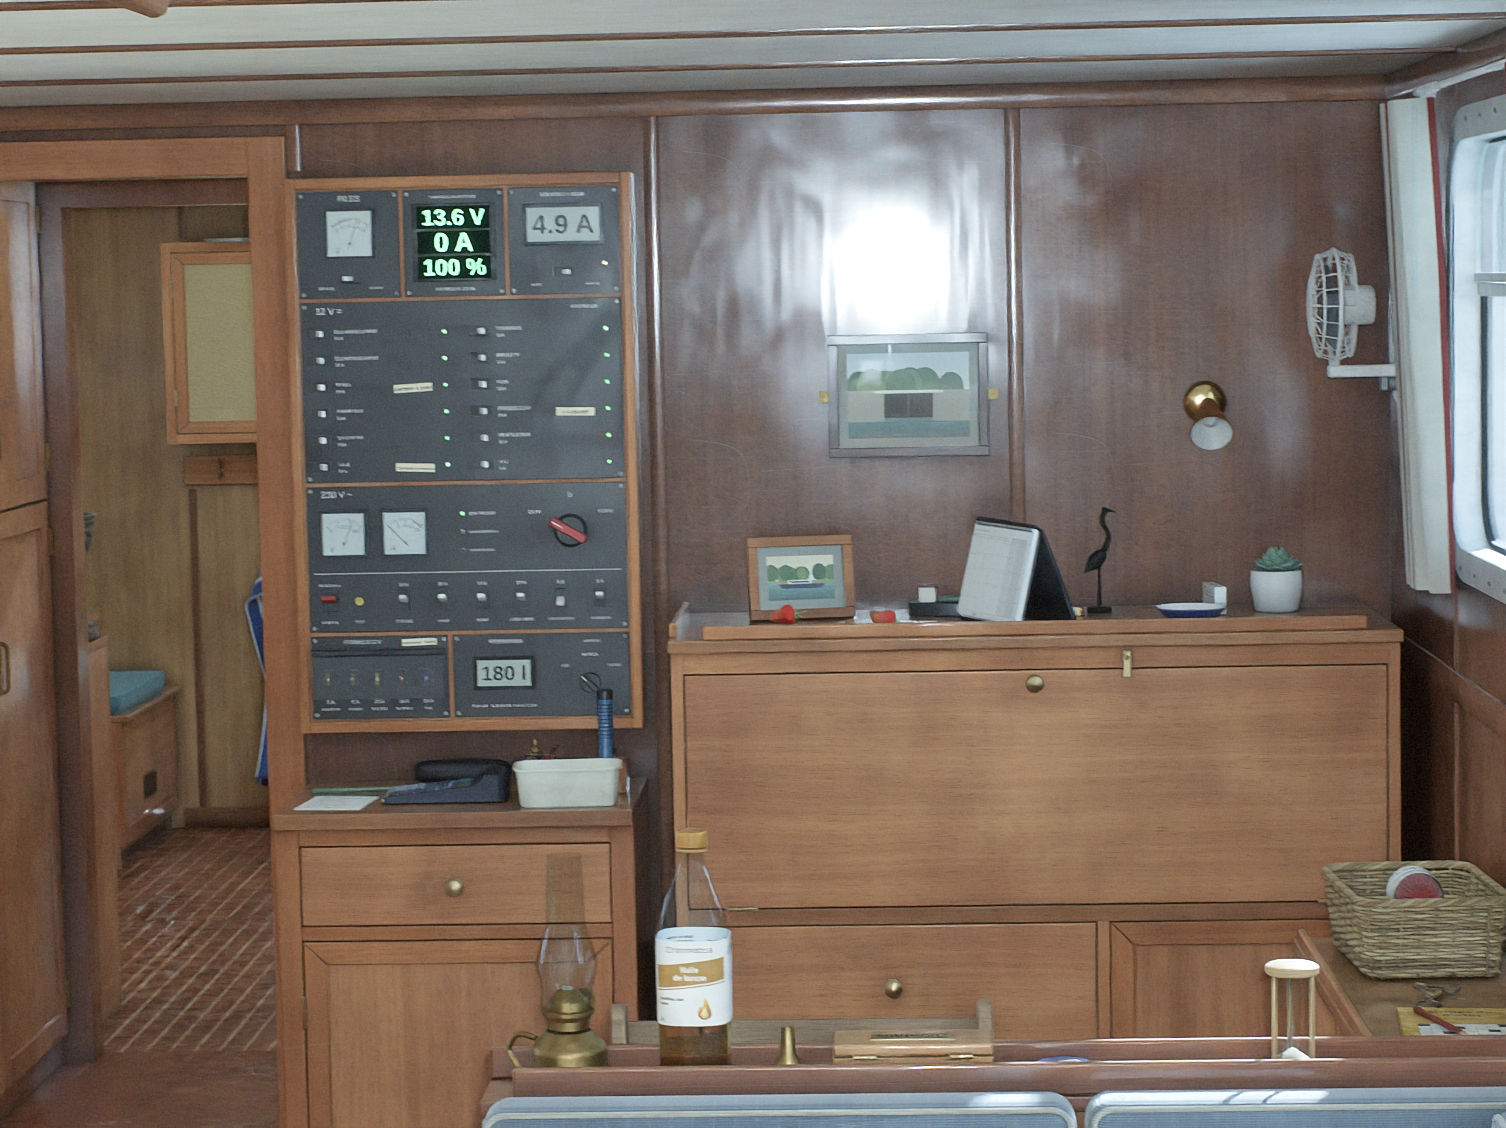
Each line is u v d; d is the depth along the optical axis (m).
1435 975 4.245
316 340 5.356
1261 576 5.243
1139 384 5.385
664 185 5.386
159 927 8.954
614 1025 3.614
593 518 5.364
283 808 5.210
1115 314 5.376
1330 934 5.027
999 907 5.044
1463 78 4.430
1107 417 5.392
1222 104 5.340
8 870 6.925
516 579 5.378
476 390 5.353
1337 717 4.998
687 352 5.409
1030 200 5.365
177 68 4.567
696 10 3.764
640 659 5.375
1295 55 4.694
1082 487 5.403
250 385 10.235
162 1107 6.981
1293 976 3.460
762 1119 3.385
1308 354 5.370
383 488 5.373
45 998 7.208
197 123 5.400
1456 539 4.737
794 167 5.375
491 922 5.169
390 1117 5.207
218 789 10.588
